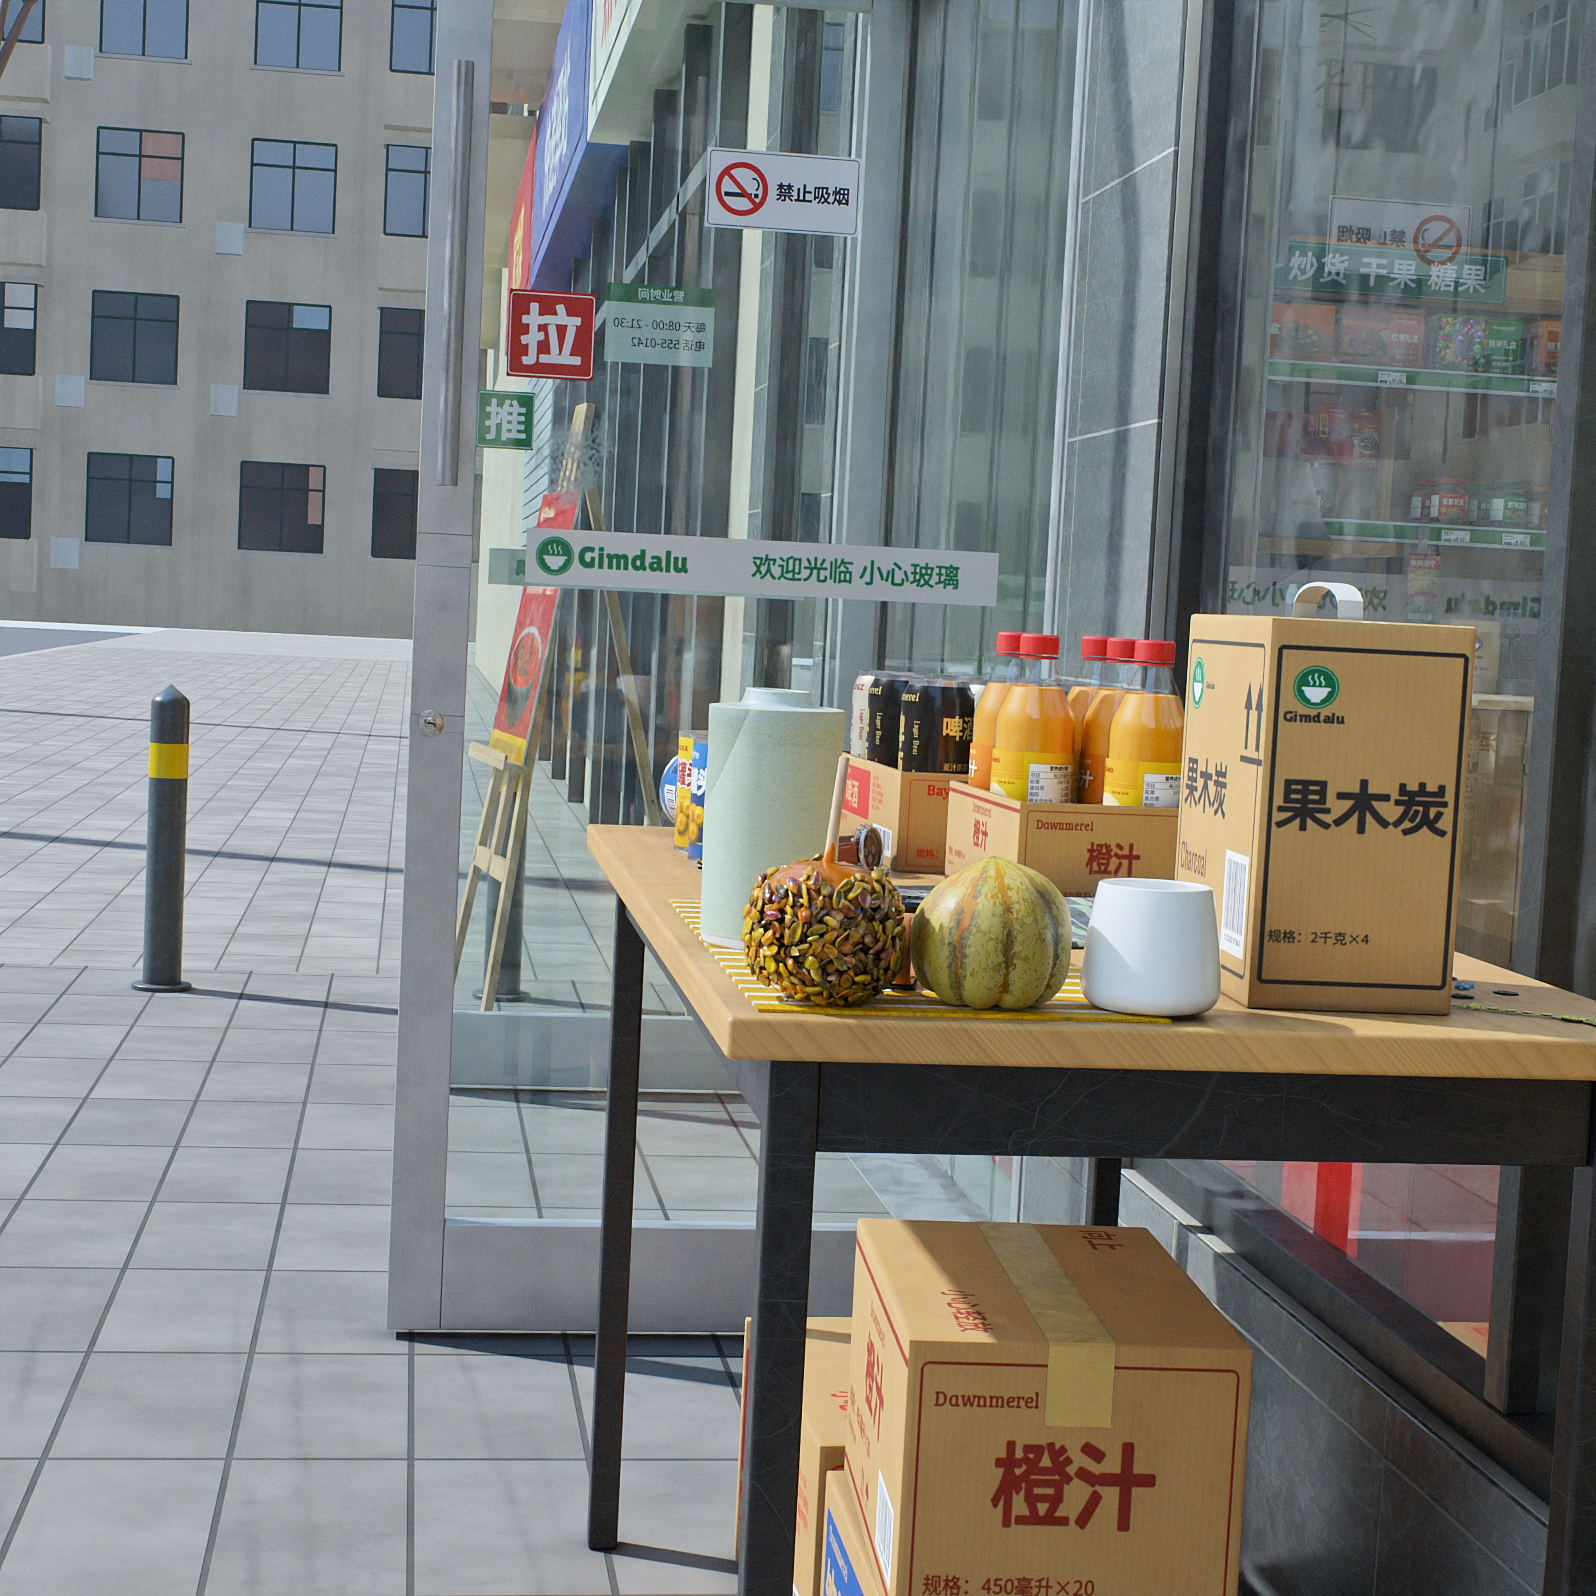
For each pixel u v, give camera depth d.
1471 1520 1.942
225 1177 4.193
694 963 1.655
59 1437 2.896
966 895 1.499
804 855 1.707
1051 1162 3.221
